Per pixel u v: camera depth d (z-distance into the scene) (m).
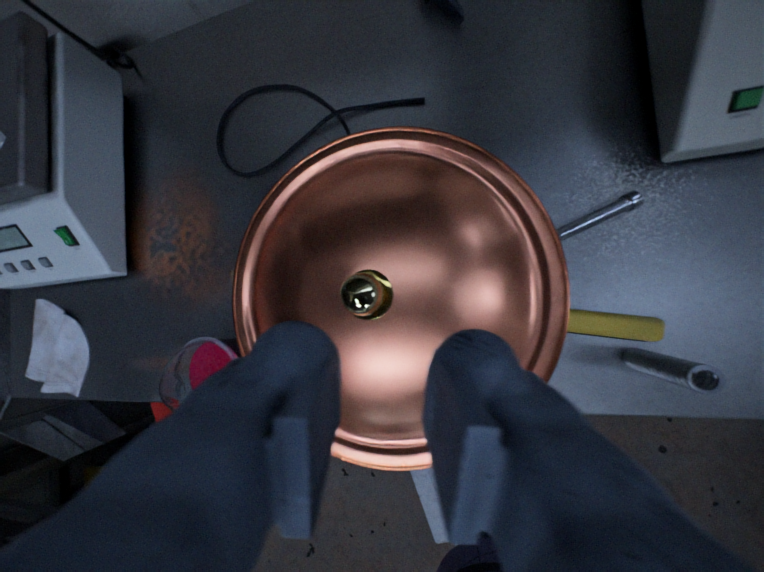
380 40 0.313
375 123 0.311
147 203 0.394
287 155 0.336
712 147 0.212
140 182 0.399
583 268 0.256
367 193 0.204
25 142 0.294
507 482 0.054
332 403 0.084
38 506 0.780
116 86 0.382
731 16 0.182
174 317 0.375
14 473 0.963
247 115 0.355
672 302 0.238
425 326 0.184
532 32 0.273
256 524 0.052
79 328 0.419
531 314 0.188
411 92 0.302
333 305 0.199
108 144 0.367
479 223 0.189
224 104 0.365
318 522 1.247
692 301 0.235
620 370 0.246
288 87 0.336
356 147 0.221
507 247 0.188
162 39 0.396
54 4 0.366
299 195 0.235
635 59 0.250
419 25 0.302
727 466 0.896
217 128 0.367
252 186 0.350
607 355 0.249
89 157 0.345
